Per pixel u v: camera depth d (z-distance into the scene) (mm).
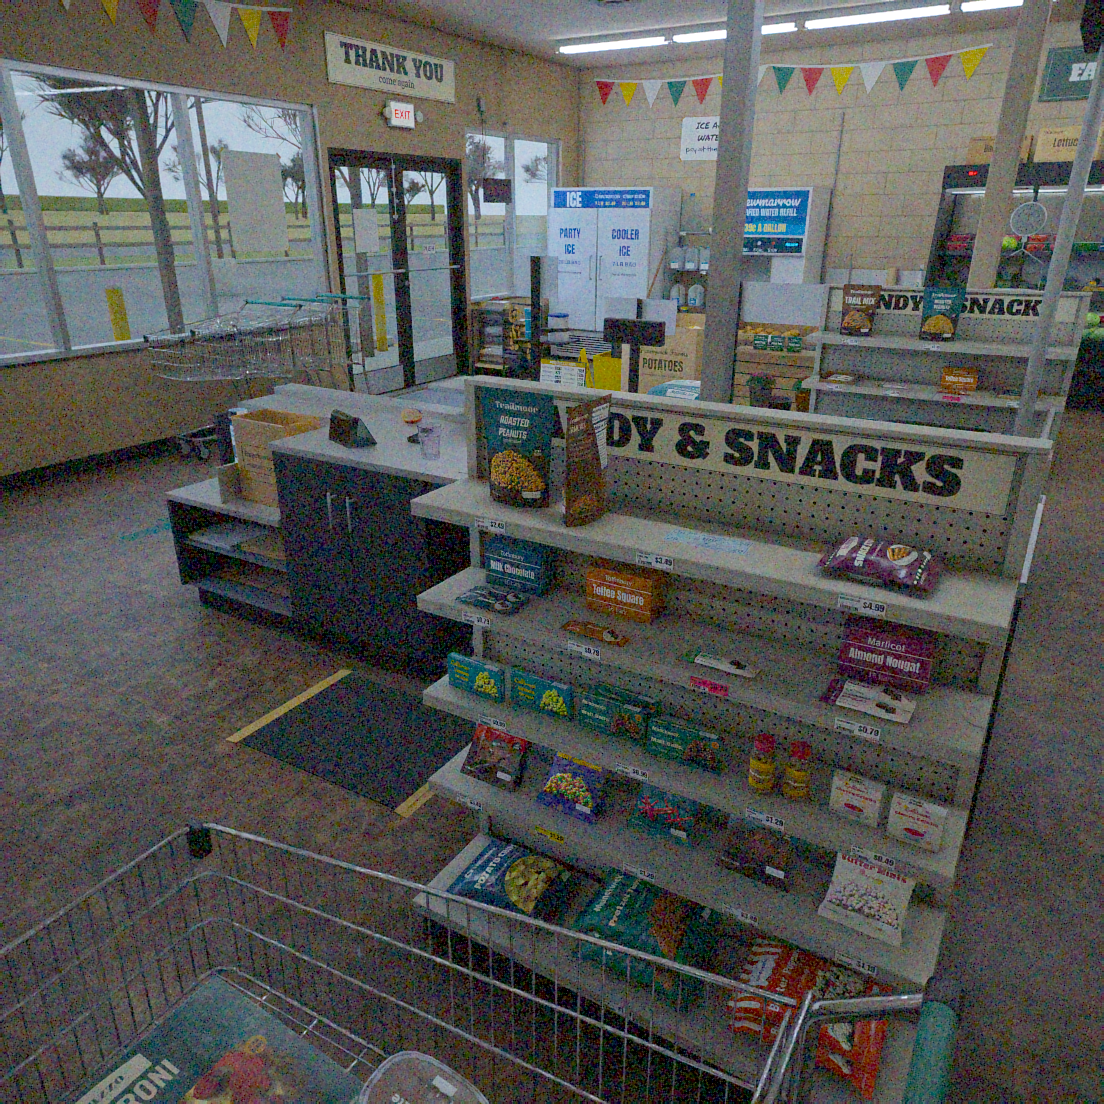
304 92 6848
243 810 2604
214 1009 1238
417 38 7791
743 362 6805
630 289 9739
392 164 7871
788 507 1588
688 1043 1750
